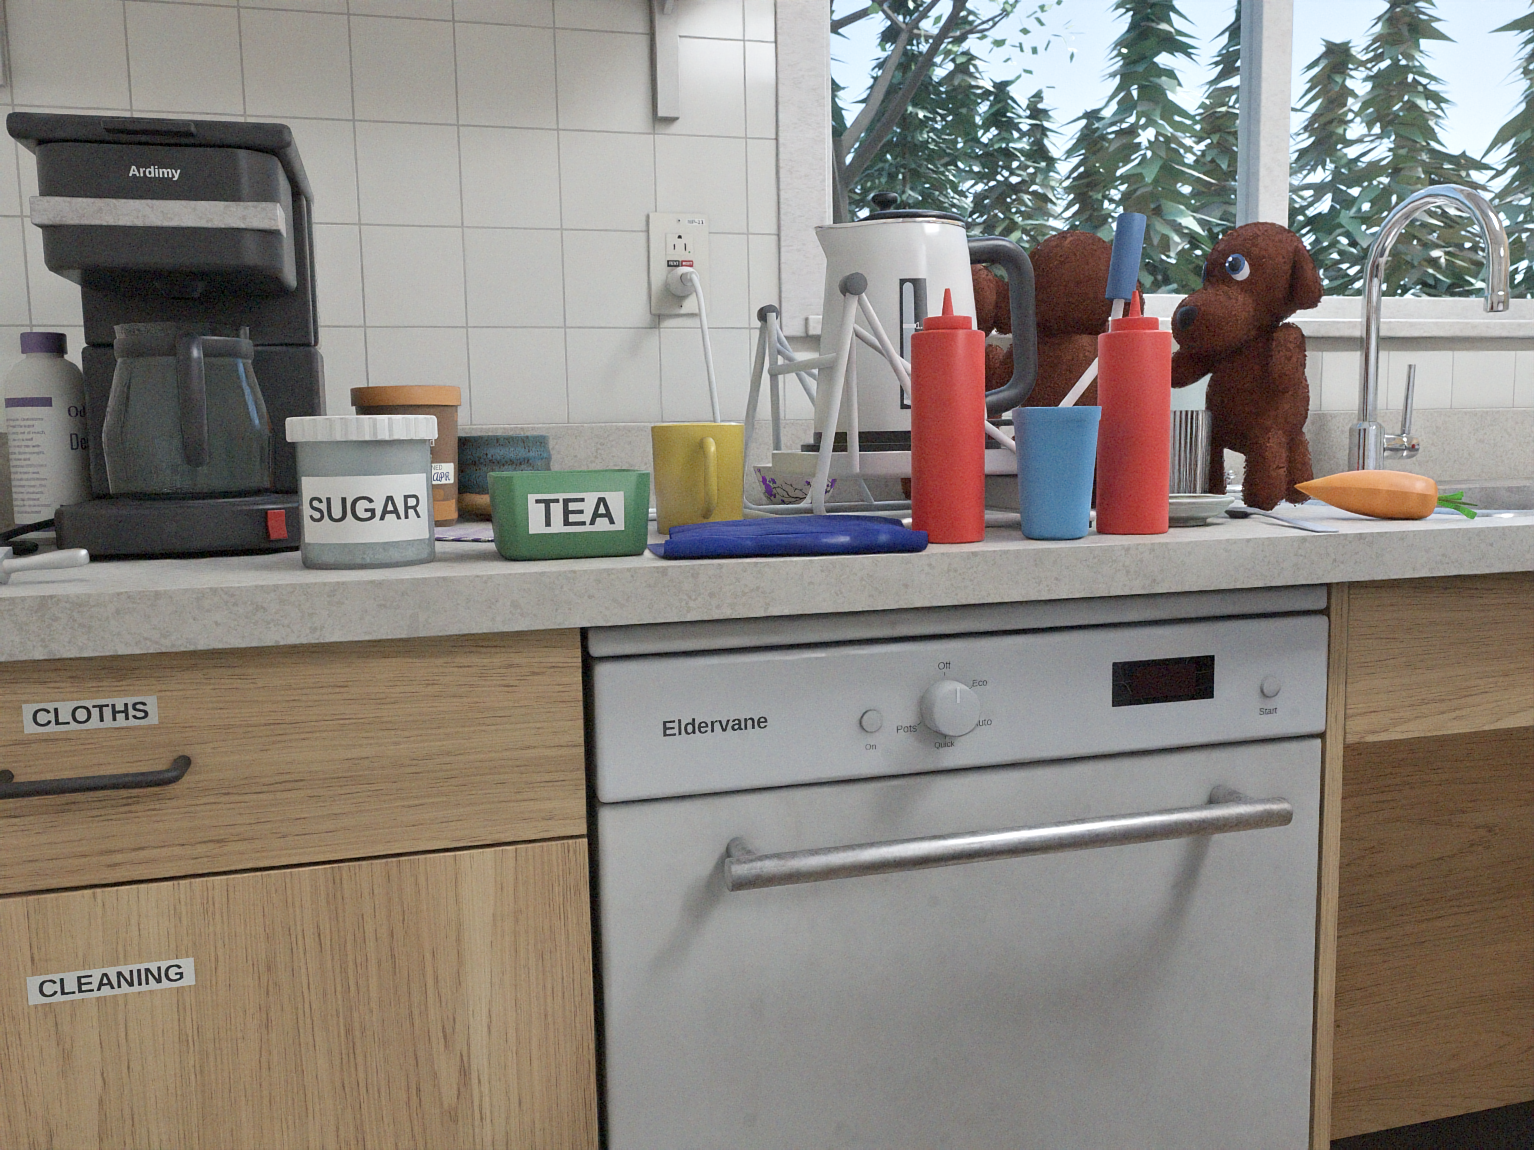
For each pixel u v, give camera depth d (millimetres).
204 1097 812
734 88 1433
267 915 811
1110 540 937
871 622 900
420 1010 844
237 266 925
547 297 1401
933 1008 943
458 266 1372
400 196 1348
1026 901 956
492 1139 866
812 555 867
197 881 797
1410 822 1342
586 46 1384
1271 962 1023
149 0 1266
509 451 1267
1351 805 1306
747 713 876
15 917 771
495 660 833
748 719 876
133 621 739
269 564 880
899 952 931
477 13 1350
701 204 1436
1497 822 1381
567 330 1410
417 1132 852
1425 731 1045
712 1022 897
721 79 1428
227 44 1289
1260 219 1753
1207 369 1257
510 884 851
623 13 1391
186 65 1281
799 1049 917
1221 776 991
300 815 810
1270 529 1007
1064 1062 979
